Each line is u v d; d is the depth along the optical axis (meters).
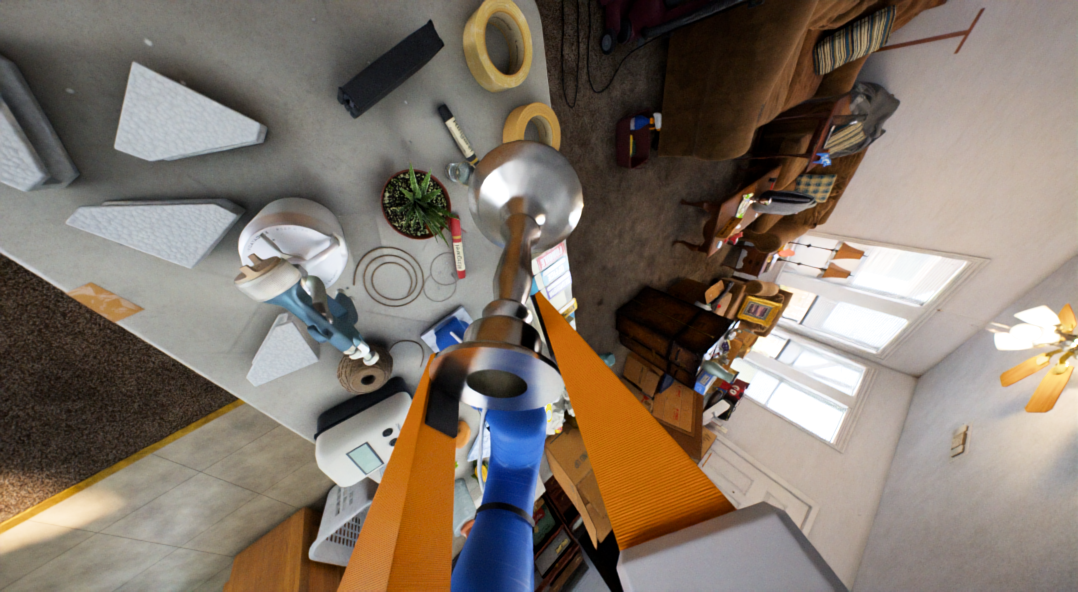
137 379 0.840
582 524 2.970
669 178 2.233
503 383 0.104
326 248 0.266
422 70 0.387
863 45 1.777
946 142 2.571
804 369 3.953
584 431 0.055
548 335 0.081
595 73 1.393
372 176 0.402
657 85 1.704
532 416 0.370
